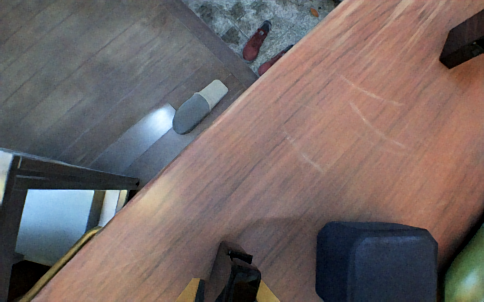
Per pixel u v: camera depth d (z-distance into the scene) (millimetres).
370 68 195
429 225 189
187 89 1059
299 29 1386
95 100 990
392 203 185
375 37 200
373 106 192
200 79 1073
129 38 1041
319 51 189
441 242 189
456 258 170
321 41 190
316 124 182
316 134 181
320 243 165
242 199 167
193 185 162
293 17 1388
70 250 246
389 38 202
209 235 160
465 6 225
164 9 1081
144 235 154
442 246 189
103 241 149
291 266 167
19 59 952
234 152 169
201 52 1087
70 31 1001
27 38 966
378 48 199
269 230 167
